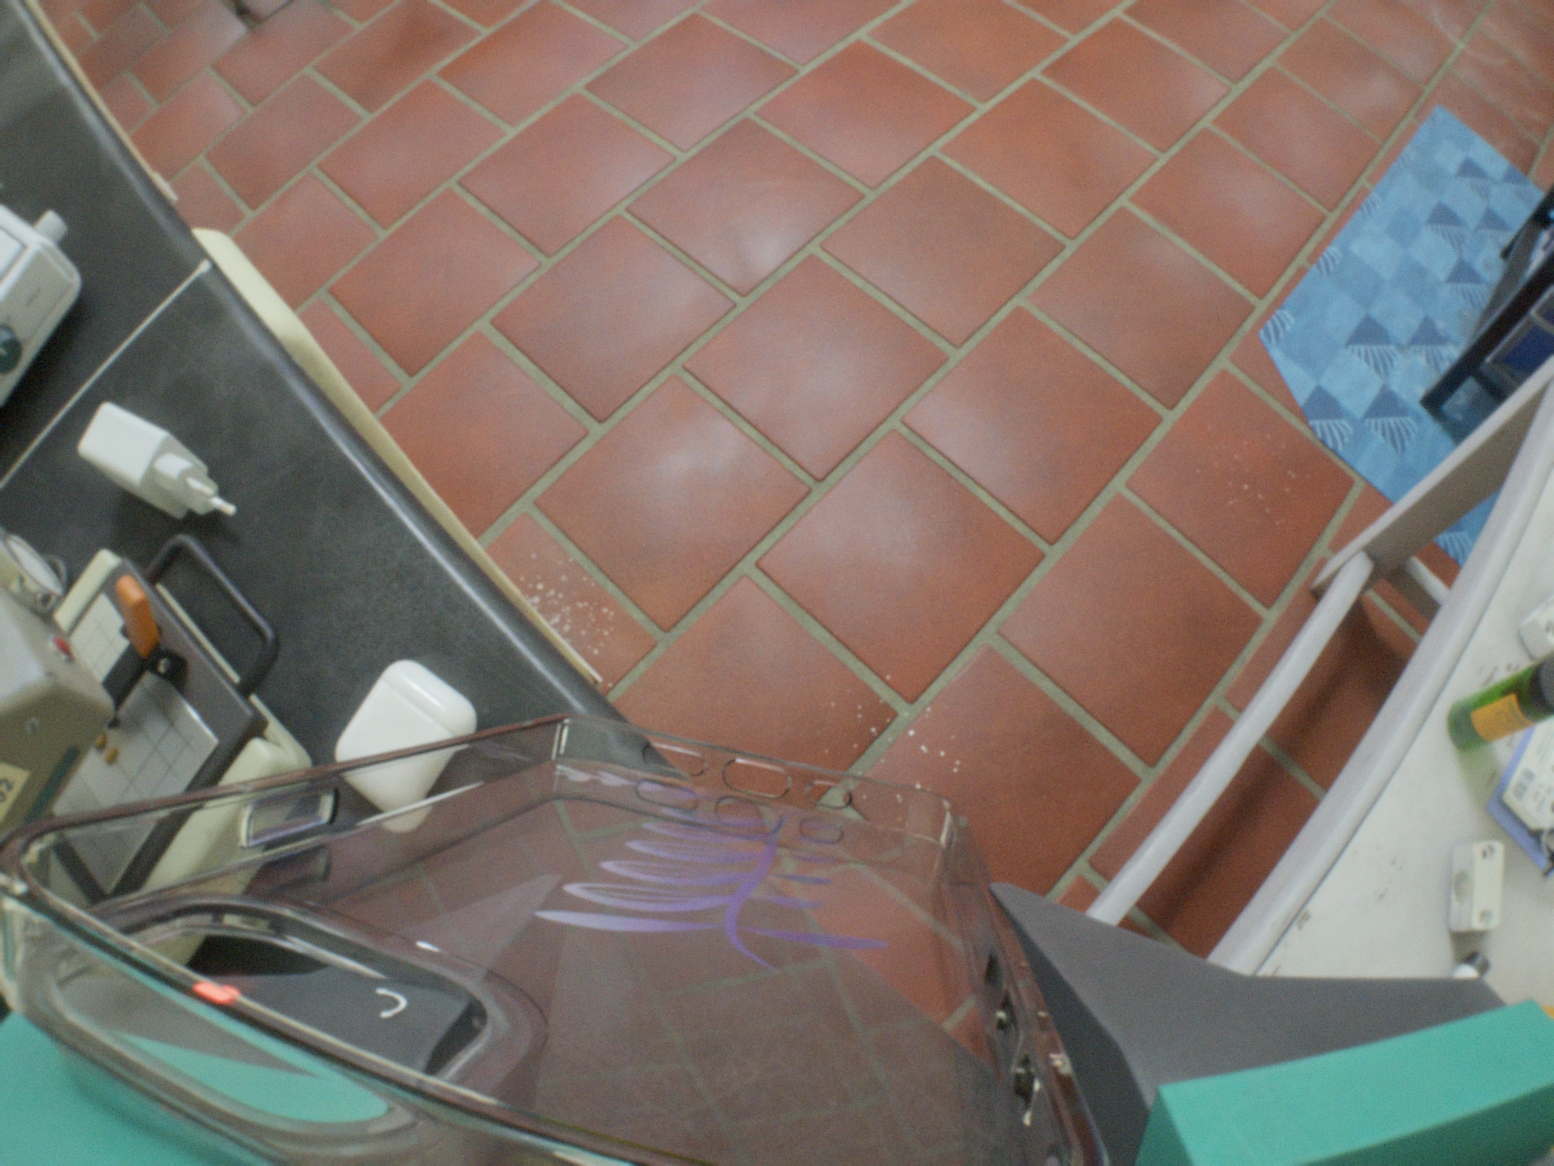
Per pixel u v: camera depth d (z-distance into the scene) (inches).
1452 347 53.23
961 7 63.08
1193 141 58.62
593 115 60.10
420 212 57.94
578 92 61.02
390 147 60.14
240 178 60.28
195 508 15.83
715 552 49.86
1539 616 20.24
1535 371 44.96
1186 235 55.95
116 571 13.77
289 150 60.83
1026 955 4.09
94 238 19.11
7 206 19.94
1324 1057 2.50
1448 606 24.13
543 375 53.60
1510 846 19.37
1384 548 41.24
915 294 54.61
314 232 57.95
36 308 16.94
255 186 59.87
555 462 51.76
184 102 64.03
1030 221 56.28
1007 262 55.28
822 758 46.39
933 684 47.49
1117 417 51.85
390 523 16.29
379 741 14.20
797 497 50.72
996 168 57.69
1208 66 61.28
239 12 67.19
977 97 59.82
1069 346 53.35
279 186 59.67
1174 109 59.62
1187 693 46.87
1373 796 20.05
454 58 63.03
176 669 13.01
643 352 53.79
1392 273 55.07
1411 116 60.38
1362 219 56.52
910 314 54.27
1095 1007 3.18
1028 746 46.29
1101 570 49.07
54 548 16.37
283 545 16.22
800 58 61.34
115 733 12.79
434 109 61.15
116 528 16.46
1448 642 21.24
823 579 49.27
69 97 21.29
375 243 57.39
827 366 53.19
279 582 15.99
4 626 8.85
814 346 53.63
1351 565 42.46
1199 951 42.66
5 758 8.47
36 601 9.69
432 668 15.44
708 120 59.54
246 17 67.42
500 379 53.53
